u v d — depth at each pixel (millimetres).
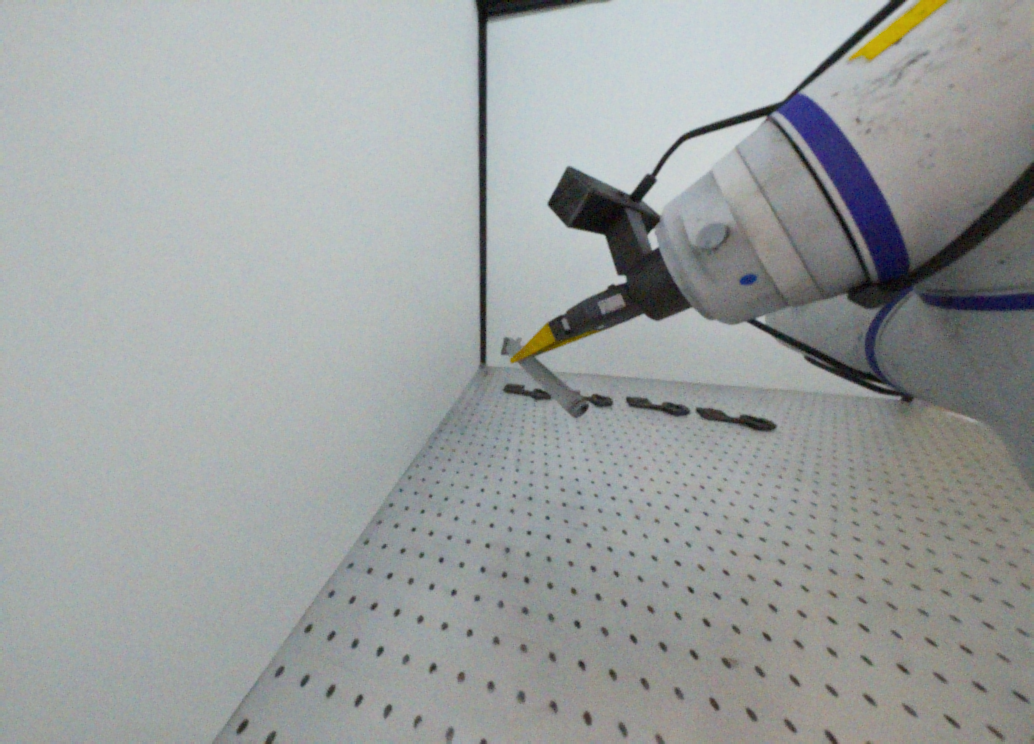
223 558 156
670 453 440
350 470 263
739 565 266
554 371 834
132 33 107
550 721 169
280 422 185
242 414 160
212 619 153
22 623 94
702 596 239
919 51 72
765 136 103
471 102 551
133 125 110
